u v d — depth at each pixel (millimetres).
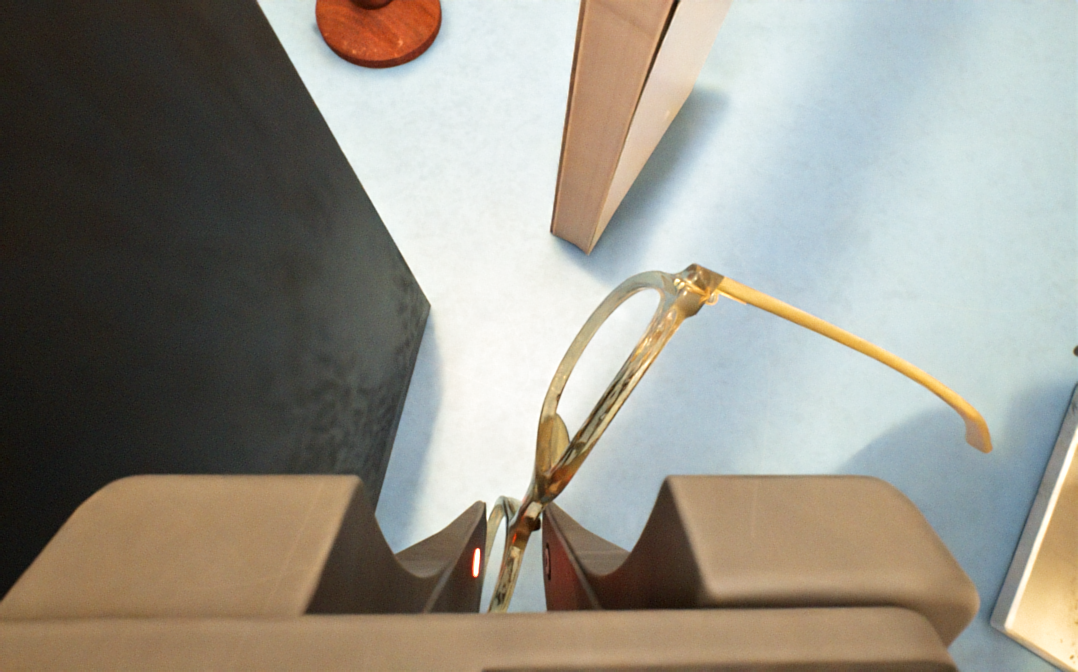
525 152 319
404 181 311
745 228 314
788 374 295
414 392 283
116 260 79
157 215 85
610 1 148
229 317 110
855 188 324
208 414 110
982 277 314
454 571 88
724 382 292
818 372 296
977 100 343
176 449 102
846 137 332
